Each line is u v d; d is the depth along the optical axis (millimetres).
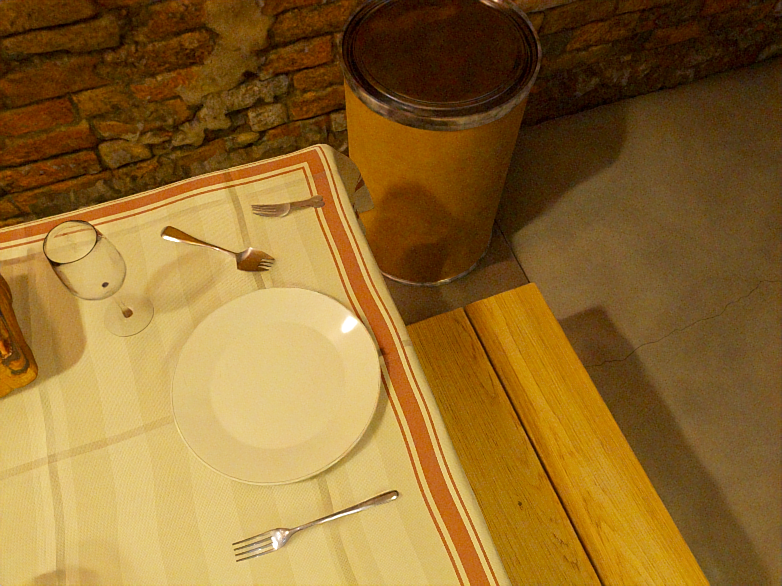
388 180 1382
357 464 754
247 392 790
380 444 766
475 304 1205
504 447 1068
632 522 1010
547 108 1990
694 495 1468
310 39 1500
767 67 2192
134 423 777
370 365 797
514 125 1304
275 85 1561
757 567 1392
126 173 1633
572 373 1136
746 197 1906
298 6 1406
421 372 814
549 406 1105
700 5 1893
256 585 688
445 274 1706
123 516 722
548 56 1839
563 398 1112
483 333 1174
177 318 849
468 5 1333
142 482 741
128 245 907
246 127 1662
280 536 708
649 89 2103
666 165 1967
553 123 2051
